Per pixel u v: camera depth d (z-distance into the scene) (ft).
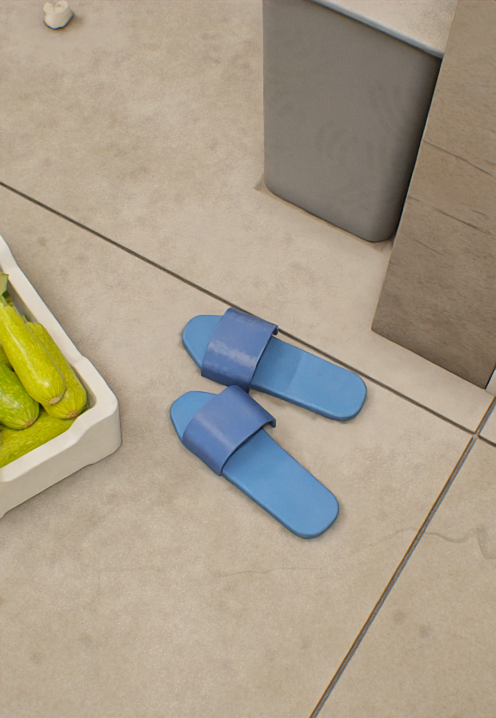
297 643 4.696
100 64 6.194
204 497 4.994
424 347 5.305
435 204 4.503
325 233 5.708
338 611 4.771
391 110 4.801
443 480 5.086
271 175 5.675
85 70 6.168
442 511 5.013
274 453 5.053
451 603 4.808
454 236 4.589
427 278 4.896
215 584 4.804
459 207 4.440
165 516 4.943
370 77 4.706
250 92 6.141
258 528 4.936
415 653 4.695
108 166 5.850
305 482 4.993
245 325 5.187
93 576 4.794
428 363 5.374
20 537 4.862
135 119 6.012
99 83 6.126
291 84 5.018
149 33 6.325
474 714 4.577
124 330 5.383
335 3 4.419
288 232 5.700
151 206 5.738
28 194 5.743
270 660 4.655
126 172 5.836
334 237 5.699
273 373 5.247
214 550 4.878
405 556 4.930
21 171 5.811
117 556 4.843
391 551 4.912
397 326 5.292
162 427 5.149
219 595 4.782
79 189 5.771
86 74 6.154
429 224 4.616
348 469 5.091
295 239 5.681
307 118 5.152
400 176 5.181
